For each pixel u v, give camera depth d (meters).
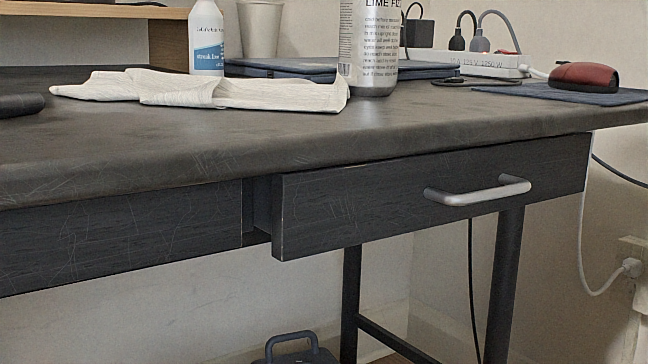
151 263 0.445
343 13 0.666
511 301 1.016
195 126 0.460
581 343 1.233
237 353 1.330
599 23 1.120
